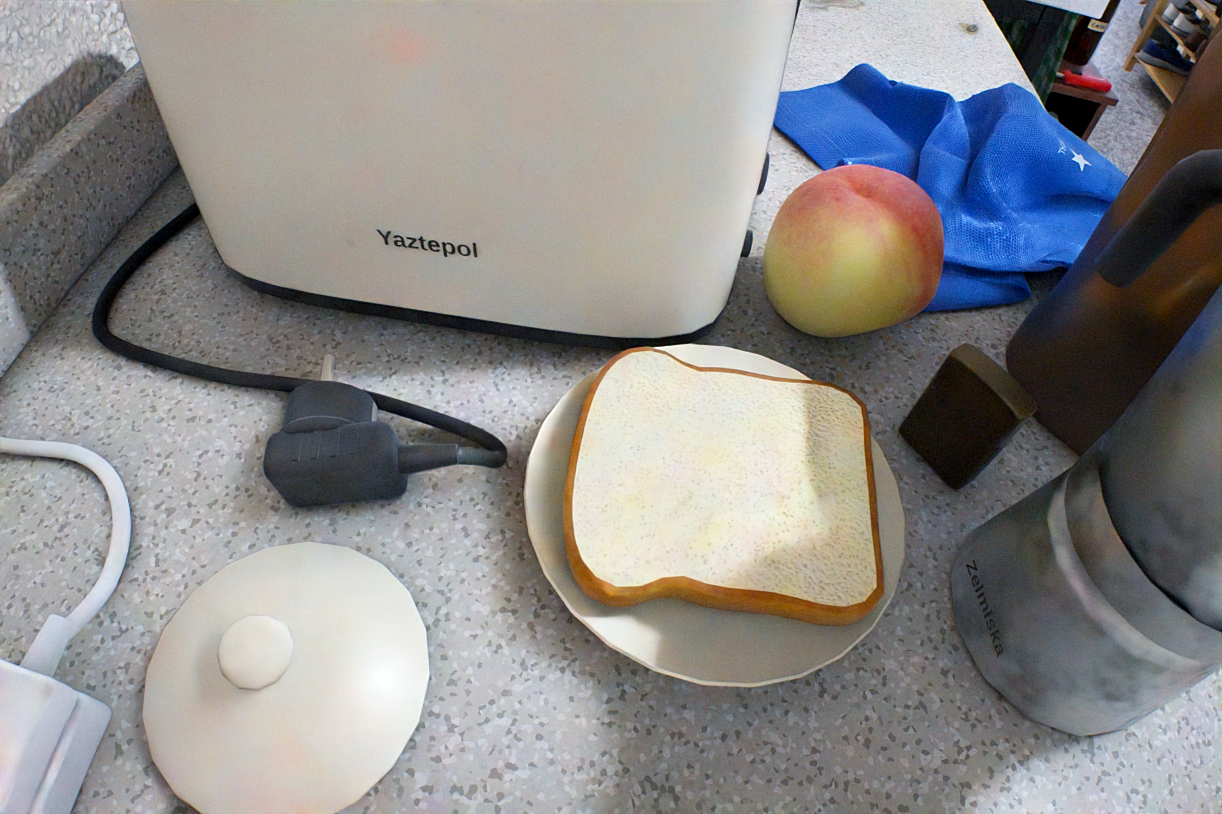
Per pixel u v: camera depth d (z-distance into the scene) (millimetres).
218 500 266
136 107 352
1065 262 337
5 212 281
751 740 224
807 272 293
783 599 220
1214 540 148
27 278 301
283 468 241
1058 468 297
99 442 279
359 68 221
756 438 258
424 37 210
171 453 278
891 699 234
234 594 226
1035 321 318
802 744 224
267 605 223
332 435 246
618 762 218
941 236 289
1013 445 304
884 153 416
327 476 244
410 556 257
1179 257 231
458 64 215
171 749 200
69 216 321
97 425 284
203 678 207
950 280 364
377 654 219
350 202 267
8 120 302
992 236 364
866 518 239
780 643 231
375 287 304
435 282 296
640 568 225
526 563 258
